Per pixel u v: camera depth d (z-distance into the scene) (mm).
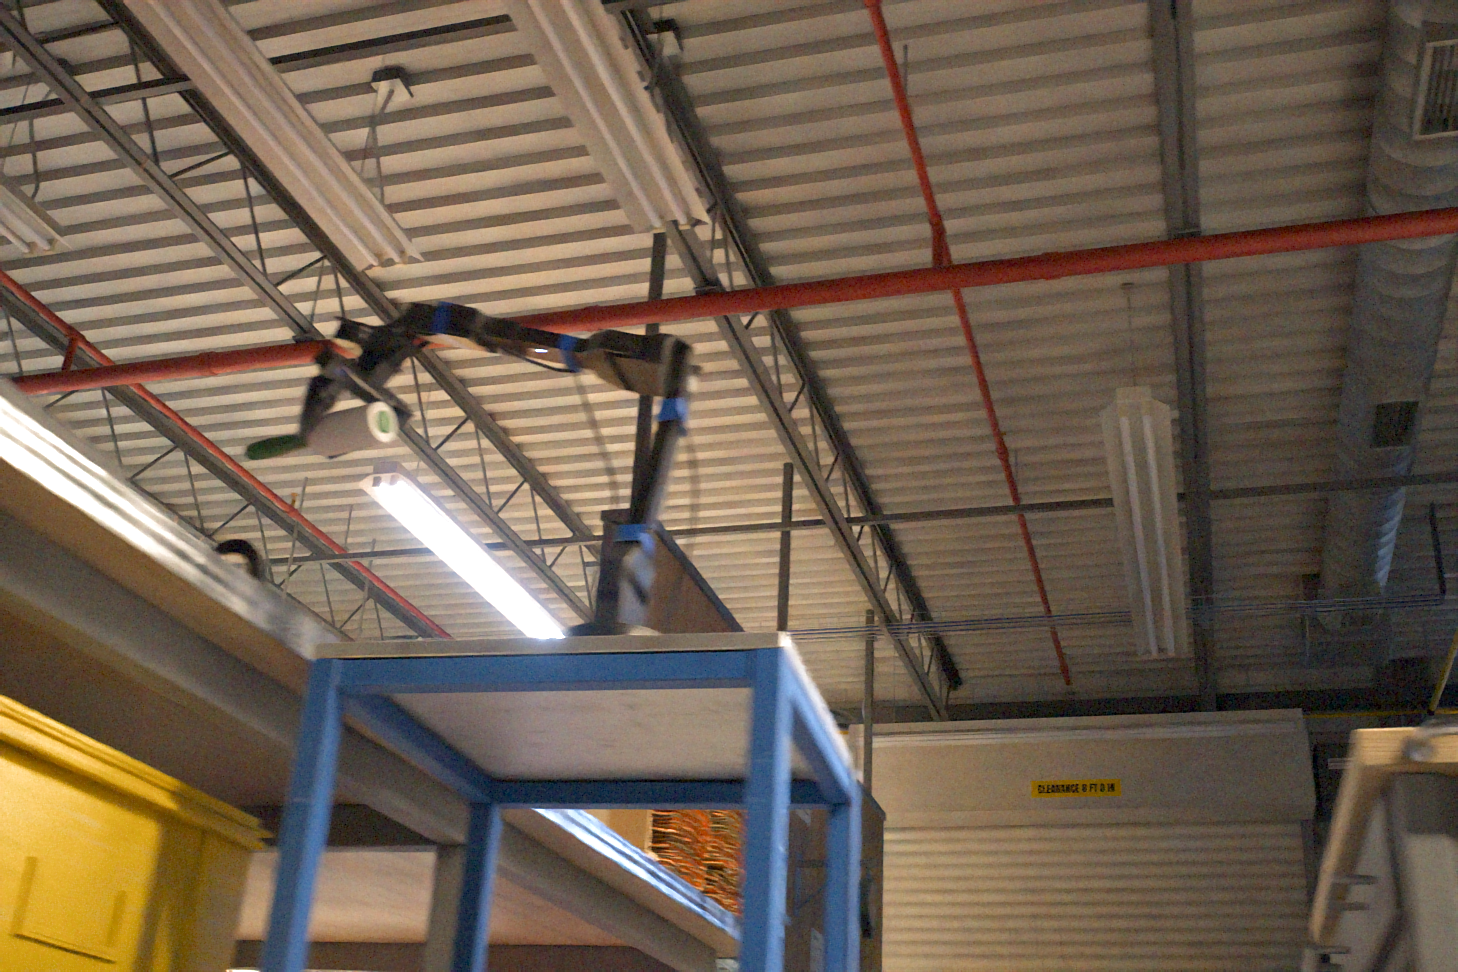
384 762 1880
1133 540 6228
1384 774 1362
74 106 4429
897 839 9359
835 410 6609
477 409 6779
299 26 4673
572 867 2416
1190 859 8811
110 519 1306
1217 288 5616
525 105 4922
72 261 5897
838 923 1717
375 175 5357
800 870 6440
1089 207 5229
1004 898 9020
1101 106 4794
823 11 4486
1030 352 6092
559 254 5731
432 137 5150
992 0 4436
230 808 1611
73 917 1380
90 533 1328
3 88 4992
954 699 9673
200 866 1568
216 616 1498
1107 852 8952
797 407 6624
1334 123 4820
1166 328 5924
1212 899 8683
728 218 5335
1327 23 4433
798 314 5942
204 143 5247
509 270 5816
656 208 4399
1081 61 4641
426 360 6370
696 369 1856
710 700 1552
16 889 1313
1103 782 8745
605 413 6754
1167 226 5290
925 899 9155
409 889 2709
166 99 4991
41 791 1352
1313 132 4865
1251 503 7257
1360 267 5079
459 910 1824
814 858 6712
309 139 4203
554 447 7094
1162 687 9321
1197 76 4618
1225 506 7296
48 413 1294
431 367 6409
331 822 2154
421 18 4588
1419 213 4421
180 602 1469
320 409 1920
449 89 4872
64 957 1364
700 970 2981
